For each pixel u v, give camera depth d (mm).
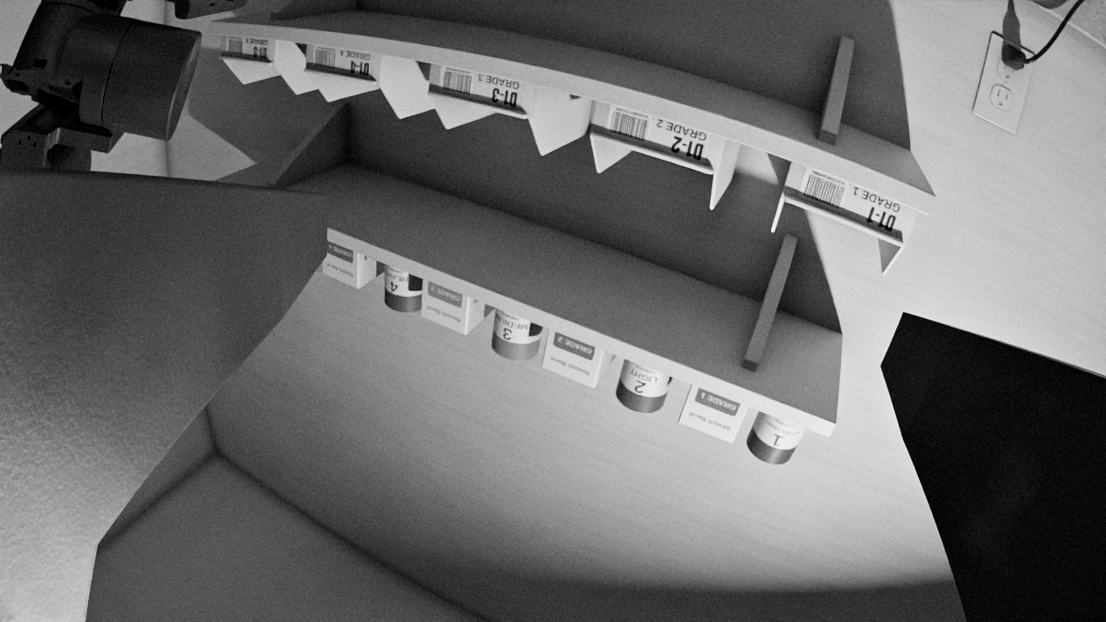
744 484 1002
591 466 1131
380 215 904
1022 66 520
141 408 55
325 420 1451
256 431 1656
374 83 729
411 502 1439
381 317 1201
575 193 911
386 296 927
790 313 843
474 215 949
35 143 225
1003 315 689
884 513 902
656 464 1064
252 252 70
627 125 629
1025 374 54
